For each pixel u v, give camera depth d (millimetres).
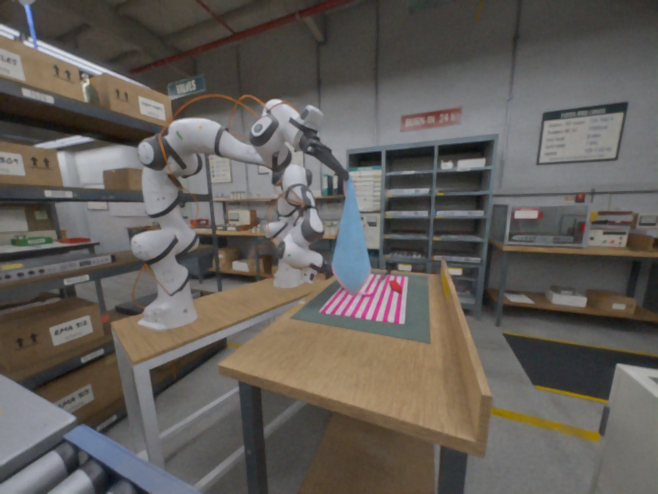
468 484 1076
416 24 2861
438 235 2781
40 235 2727
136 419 1079
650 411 404
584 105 2451
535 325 2478
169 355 820
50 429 406
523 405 1495
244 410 620
